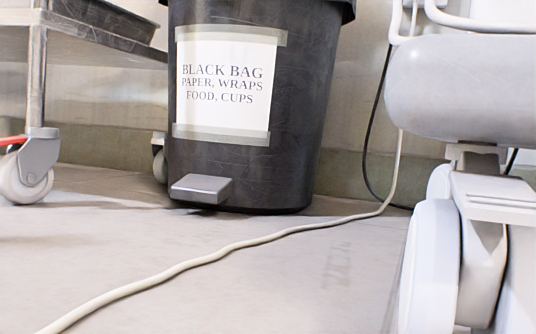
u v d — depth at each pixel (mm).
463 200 214
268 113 714
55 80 1234
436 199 277
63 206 683
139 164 1176
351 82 1007
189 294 379
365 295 413
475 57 238
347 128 1016
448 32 943
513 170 926
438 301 238
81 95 1213
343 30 1004
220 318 337
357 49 999
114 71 1179
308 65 729
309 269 477
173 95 771
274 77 708
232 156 723
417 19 959
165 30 1129
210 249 520
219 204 737
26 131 660
